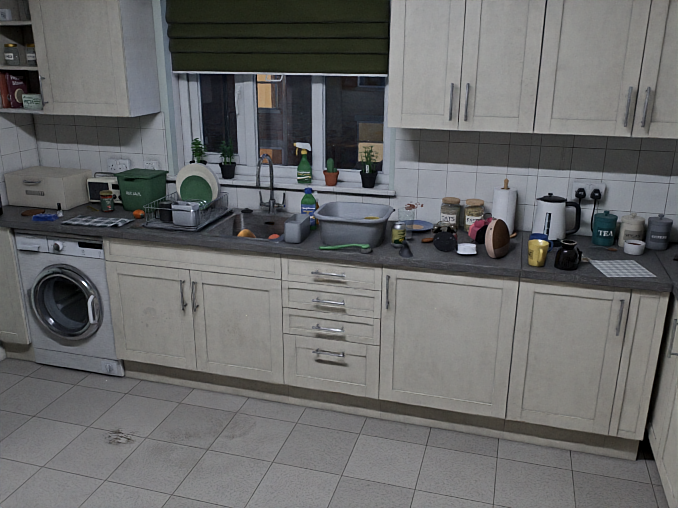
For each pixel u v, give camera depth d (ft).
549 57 8.895
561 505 8.703
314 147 11.831
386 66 10.680
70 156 12.881
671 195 9.944
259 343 10.690
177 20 11.372
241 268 10.341
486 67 9.187
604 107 8.910
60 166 13.025
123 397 11.313
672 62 8.508
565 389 9.398
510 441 10.094
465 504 8.717
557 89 9.010
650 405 9.498
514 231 10.733
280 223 11.613
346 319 10.061
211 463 9.551
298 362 10.586
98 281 11.364
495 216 10.339
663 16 8.360
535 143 10.279
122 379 11.915
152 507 8.647
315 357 10.462
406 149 10.899
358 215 10.568
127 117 12.238
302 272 10.047
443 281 9.407
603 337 9.000
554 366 9.337
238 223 11.789
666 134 8.776
